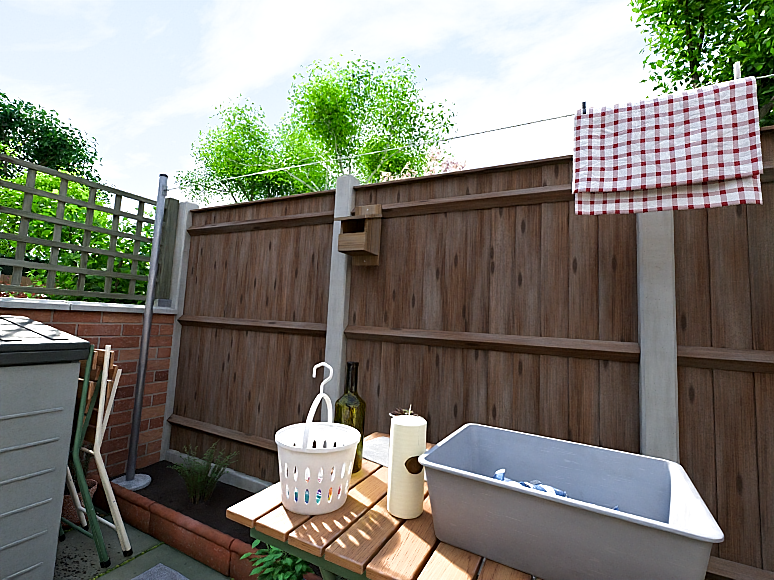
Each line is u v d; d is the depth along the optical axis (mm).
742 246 1227
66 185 2029
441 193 1743
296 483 669
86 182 2101
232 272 2343
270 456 2045
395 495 680
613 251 1392
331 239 2014
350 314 1898
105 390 1499
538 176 1550
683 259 1291
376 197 1903
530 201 1536
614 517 479
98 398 1562
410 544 597
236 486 2096
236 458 2153
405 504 672
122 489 1911
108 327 2120
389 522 659
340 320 1859
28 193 1889
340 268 1894
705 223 1279
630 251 1372
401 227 1823
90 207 2119
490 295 1580
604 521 485
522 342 1475
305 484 665
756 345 1179
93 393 1496
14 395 1264
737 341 1205
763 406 1157
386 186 1889
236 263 2338
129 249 2866
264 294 2193
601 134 1158
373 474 859
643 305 1286
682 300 1279
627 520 464
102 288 2820
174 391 2470
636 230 1380
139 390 2102
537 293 1503
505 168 1600
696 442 1224
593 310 1405
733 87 1009
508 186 1602
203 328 2409
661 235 1283
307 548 588
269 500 715
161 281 2463
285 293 2125
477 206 1638
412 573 528
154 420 2352
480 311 1600
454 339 1596
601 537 487
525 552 538
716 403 1208
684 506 563
